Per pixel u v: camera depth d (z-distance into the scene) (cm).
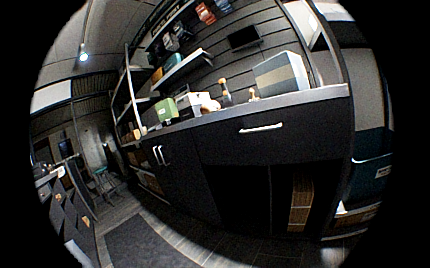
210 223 74.8
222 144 46.5
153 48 95.6
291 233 44.4
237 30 55.5
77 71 105.2
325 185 38.6
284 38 45.9
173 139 63.8
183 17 65.5
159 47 83.3
